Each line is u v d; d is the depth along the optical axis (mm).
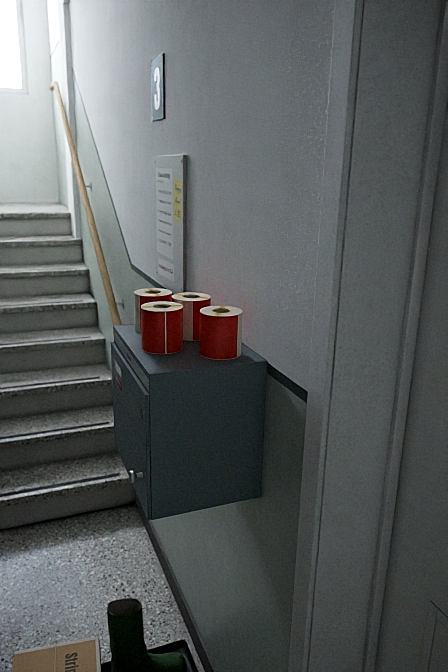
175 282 1870
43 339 3371
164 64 1813
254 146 1242
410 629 1150
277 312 1207
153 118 1976
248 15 1213
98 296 3538
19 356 3286
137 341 1390
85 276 3836
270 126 1162
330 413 1038
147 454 1224
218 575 1746
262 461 1347
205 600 1903
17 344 3266
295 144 1073
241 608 1576
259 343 1308
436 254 988
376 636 1250
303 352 1115
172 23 1701
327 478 1080
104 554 2527
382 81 889
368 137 908
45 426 3000
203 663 1955
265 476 1340
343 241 949
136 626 1796
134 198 2376
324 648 1214
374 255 976
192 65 1568
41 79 4979
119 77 2443
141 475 1277
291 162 1093
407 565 1141
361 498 1130
